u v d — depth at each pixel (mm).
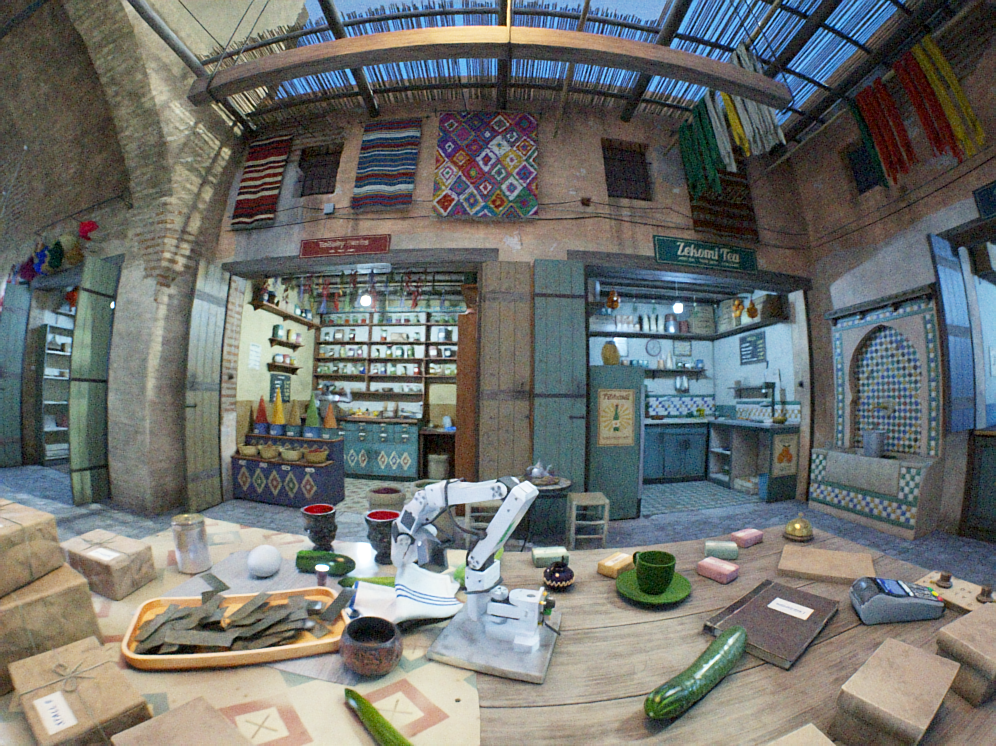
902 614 307
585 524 2810
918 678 156
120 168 2519
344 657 370
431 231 3241
